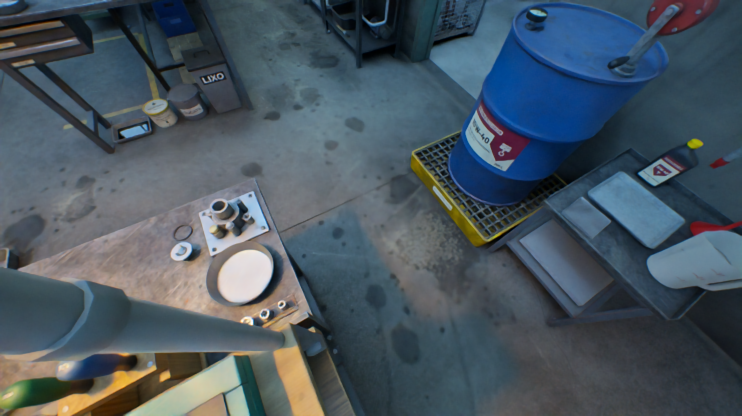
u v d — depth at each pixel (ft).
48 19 4.184
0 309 0.195
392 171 6.295
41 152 6.154
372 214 5.670
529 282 5.048
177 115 6.961
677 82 3.724
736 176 3.610
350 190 5.965
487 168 4.597
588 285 4.229
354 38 8.304
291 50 8.731
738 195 3.666
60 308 0.233
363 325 4.541
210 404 0.734
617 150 4.696
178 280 1.976
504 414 3.989
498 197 5.095
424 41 8.182
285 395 0.863
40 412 1.413
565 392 4.164
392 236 5.424
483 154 4.521
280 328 0.963
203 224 2.190
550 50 3.209
